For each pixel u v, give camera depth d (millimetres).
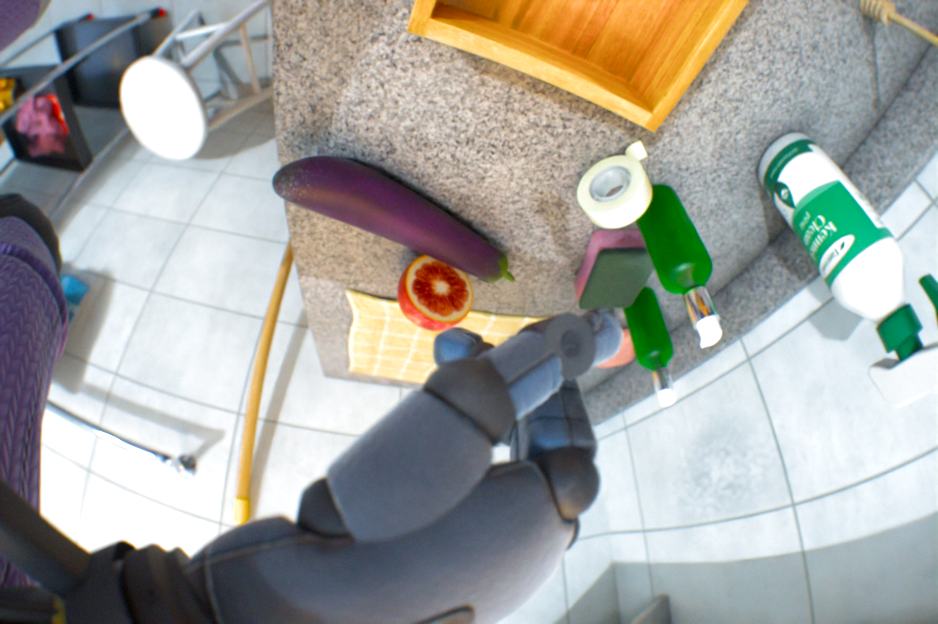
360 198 234
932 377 108
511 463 70
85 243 501
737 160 274
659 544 428
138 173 682
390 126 239
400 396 623
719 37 148
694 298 230
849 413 238
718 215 327
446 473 58
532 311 438
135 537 258
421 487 55
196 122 624
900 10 140
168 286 560
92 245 510
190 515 337
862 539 164
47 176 515
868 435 208
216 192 753
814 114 233
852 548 168
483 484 62
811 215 214
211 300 589
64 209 506
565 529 65
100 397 361
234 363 537
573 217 319
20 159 448
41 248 91
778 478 294
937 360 106
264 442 475
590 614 427
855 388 240
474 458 63
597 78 184
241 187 793
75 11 523
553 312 443
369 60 200
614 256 314
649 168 280
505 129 248
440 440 62
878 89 202
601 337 96
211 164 802
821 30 175
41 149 448
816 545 209
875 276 159
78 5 515
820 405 275
